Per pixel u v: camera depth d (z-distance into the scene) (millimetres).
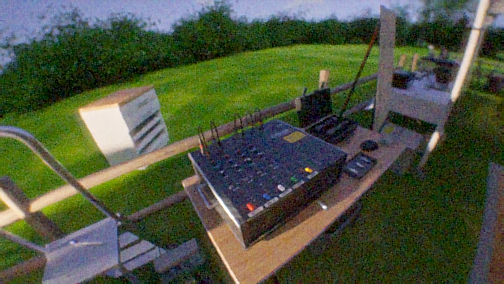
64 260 513
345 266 1080
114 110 1795
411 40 19230
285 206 601
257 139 850
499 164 1529
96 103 1954
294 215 652
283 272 1111
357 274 1021
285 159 700
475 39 908
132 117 1993
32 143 322
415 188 1518
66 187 874
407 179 1630
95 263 511
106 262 516
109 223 654
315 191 689
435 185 1489
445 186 1461
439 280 855
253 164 694
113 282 1095
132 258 900
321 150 724
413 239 1115
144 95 2201
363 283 968
